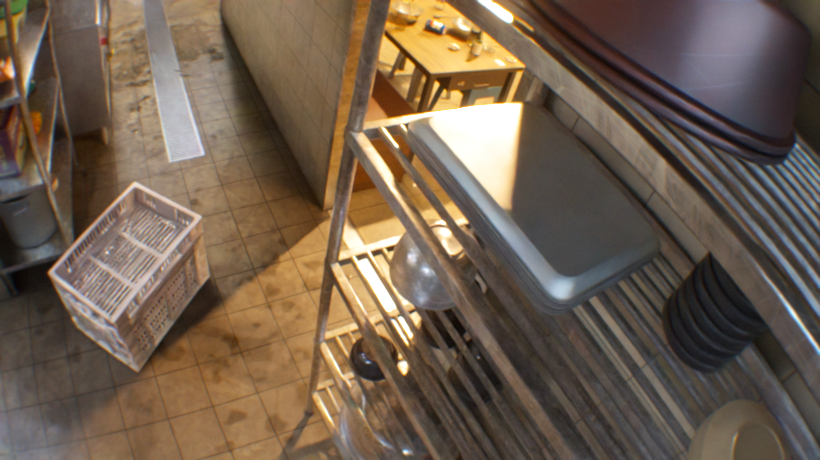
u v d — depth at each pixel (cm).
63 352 169.5
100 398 162.2
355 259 118.9
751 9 35.1
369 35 76.0
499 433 94.4
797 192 42.7
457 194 81.1
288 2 246.7
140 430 159.1
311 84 240.2
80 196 229.9
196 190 252.9
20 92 124.3
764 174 43.1
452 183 81.1
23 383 151.8
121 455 149.0
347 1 188.6
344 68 203.4
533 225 74.7
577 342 116.1
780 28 35.2
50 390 155.4
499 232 74.8
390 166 276.1
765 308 30.4
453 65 255.0
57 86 196.2
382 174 83.4
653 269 82.5
